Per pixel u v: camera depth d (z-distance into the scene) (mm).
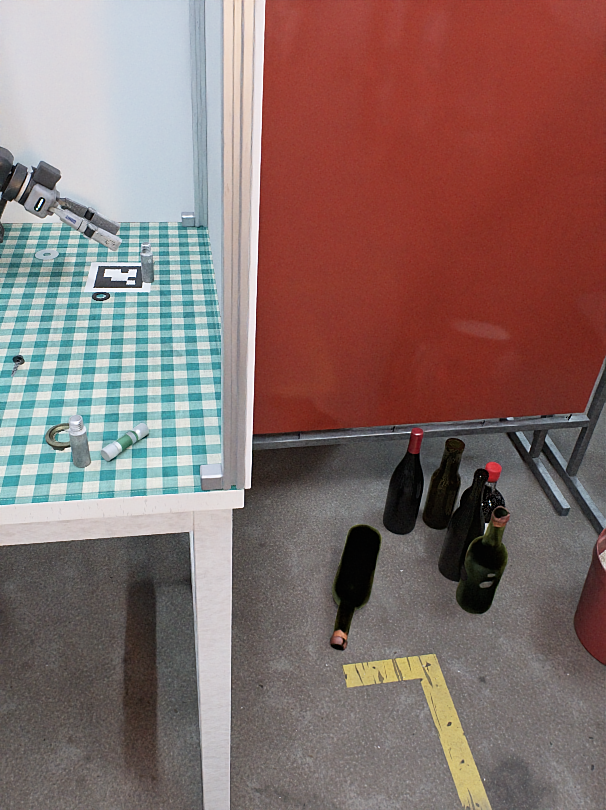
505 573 1710
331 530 1785
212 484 677
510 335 1638
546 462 2035
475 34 1234
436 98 1288
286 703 1420
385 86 1260
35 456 704
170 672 1457
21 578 1617
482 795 1303
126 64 999
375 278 1488
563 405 1799
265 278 1445
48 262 1016
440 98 1289
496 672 1501
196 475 696
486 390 1725
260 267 1428
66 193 1093
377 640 1545
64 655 1473
